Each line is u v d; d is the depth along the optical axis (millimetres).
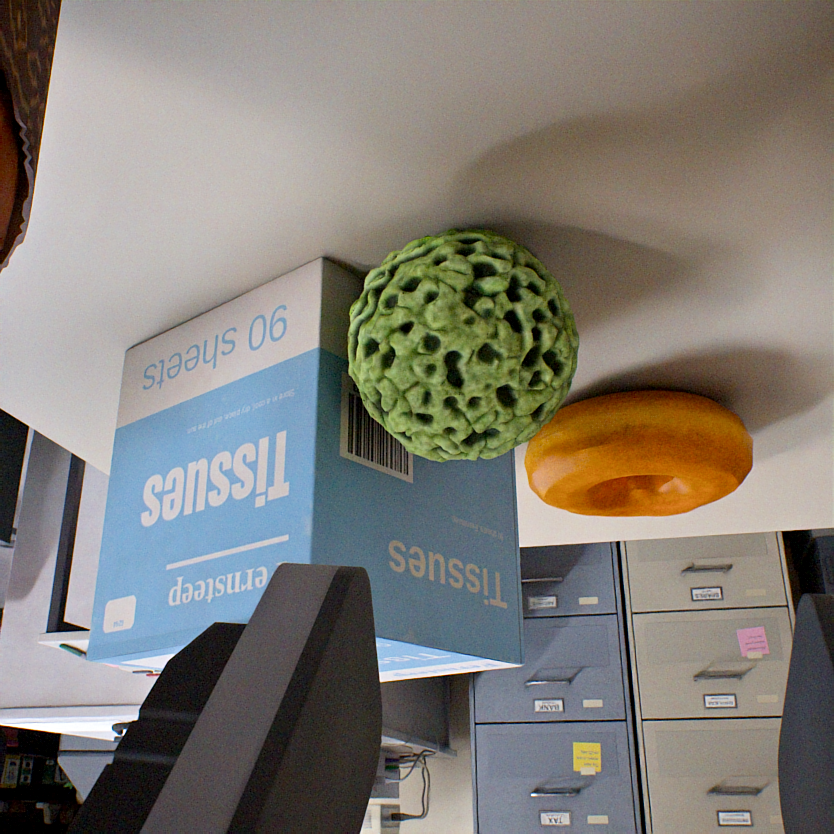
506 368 275
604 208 294
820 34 228
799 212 296
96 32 228
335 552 286
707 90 246
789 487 544
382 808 2782
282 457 300
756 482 536
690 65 238
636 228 304
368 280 297
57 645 1777
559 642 2890
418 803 3414
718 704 2720
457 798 3389
